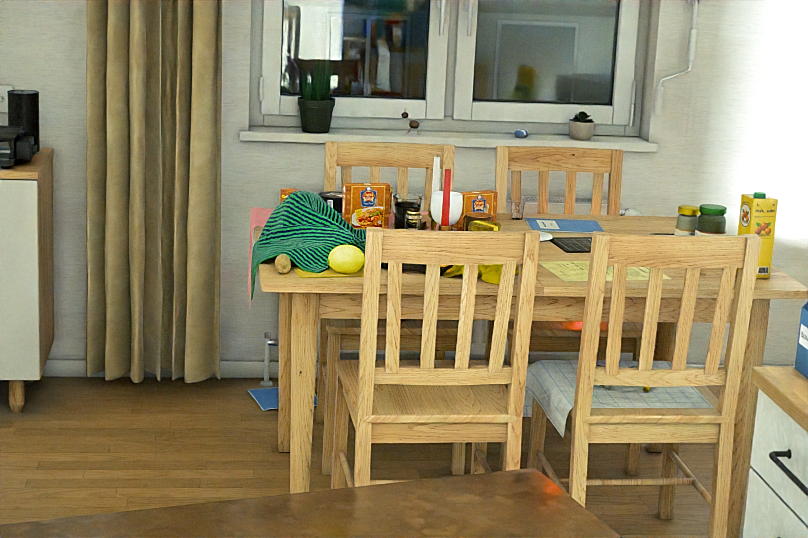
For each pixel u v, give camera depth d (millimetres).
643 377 3634
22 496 4147
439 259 3455
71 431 4661
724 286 3578
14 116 4803
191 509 3010
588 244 4197
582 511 3096
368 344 3515
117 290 4910
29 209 4586
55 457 4442
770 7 5187
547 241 4225
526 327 3557
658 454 4710
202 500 4181
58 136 4988
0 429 4648
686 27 5167
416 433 3617
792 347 5508
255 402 5011
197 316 4939
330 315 3743
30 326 4674
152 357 5033
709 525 3778
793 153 5327
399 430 3609
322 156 5116
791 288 3821
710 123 5261
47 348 4936
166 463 4438
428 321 3517
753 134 5291
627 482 3919
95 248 4906
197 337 4956
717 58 5207
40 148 4970
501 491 3181
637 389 3868
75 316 5142
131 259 4867
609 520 4180
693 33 5117
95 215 4874
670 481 3936
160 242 4868
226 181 5095
